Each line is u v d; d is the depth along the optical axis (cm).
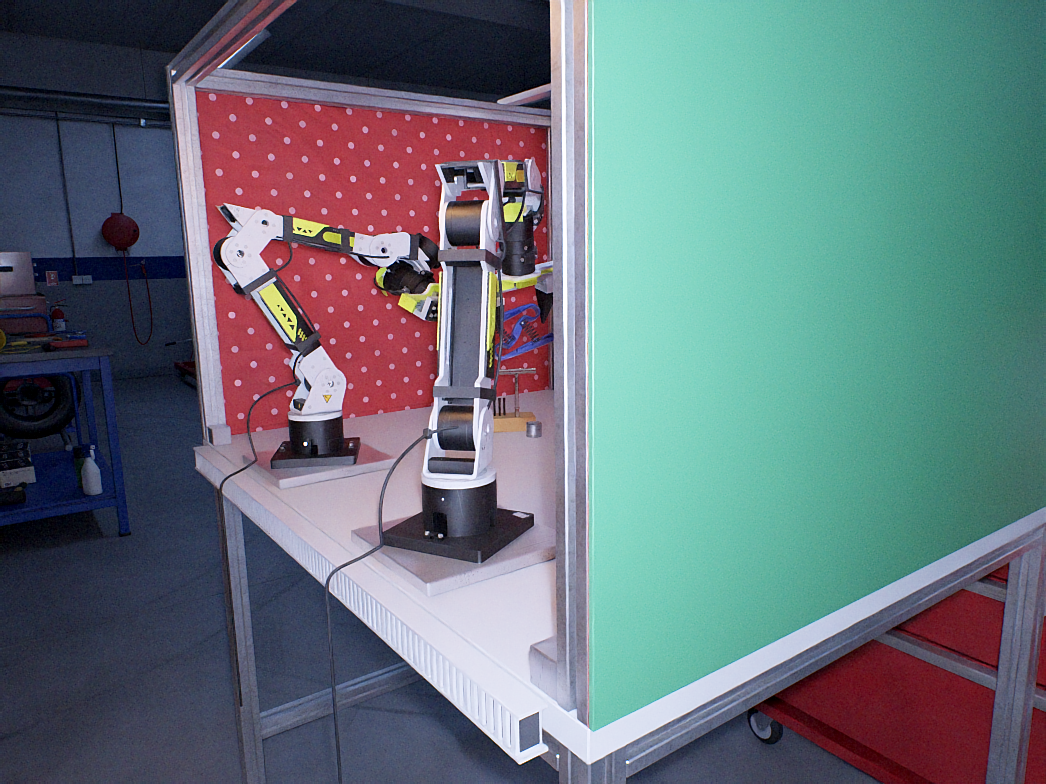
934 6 71.4
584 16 48.7
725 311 59.7
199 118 147.8
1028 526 105.1
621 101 50.5
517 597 80.9
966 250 81.9
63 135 765.2
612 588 56.6
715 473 61.9
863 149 67.8
